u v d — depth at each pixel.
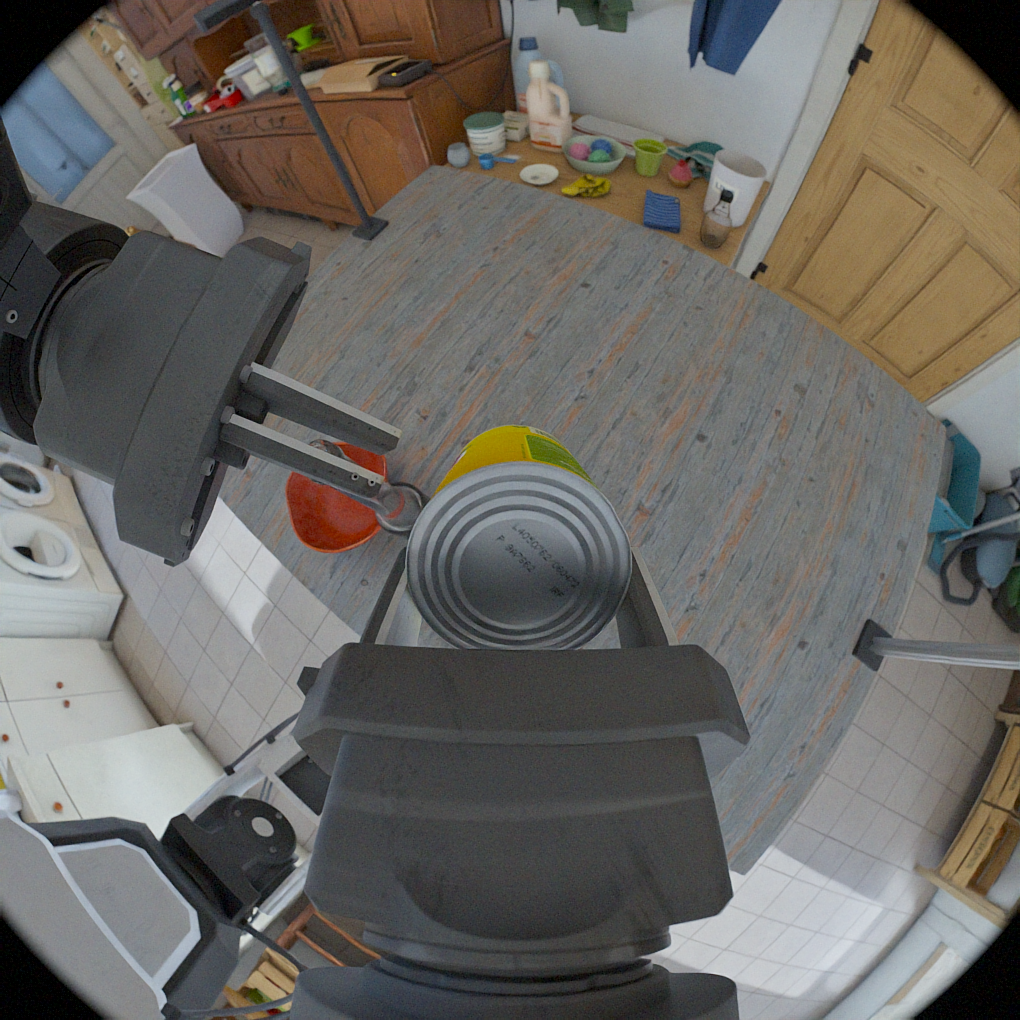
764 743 0.433
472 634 0.140
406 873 0.053
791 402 0.526
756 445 0.520
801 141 0.616
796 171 0.707
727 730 0.076
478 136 0.843
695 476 0.522
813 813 0.942
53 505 1.357
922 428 0.486
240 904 0.235
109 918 0.108
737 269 1.173
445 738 0.076
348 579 0.548
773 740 0.432
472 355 0.600
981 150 0.258
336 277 0.681
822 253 0.892
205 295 0.094
